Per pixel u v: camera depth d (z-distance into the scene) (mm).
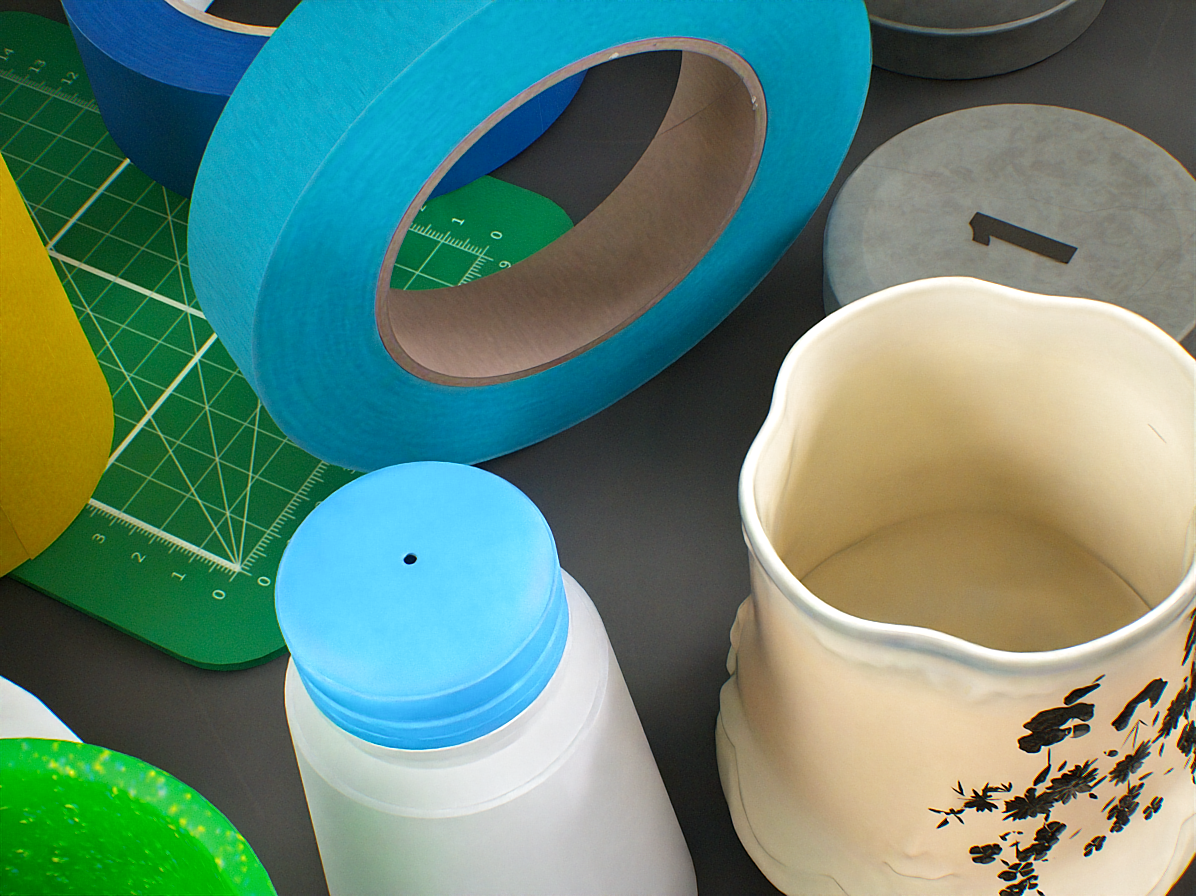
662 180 412
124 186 481
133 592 414
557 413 423
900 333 325
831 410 330
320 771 296
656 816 331
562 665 290
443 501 286
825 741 317
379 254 351
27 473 407
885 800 317
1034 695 285
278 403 367
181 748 395
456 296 411
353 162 330
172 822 269
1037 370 328
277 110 332
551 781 293
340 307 356
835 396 328
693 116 404
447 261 457
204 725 397
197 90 442
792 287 446
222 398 441
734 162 397
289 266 340
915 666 288
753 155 392
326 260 344
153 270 464
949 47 468
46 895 295
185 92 443
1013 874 324
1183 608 283
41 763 275
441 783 290
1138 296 395
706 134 402
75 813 280
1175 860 339
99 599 414
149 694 403
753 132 387
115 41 454
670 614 401
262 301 343
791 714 322
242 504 424
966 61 471
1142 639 281
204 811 267
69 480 419
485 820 291
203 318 454
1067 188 413
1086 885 331
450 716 278
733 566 406
